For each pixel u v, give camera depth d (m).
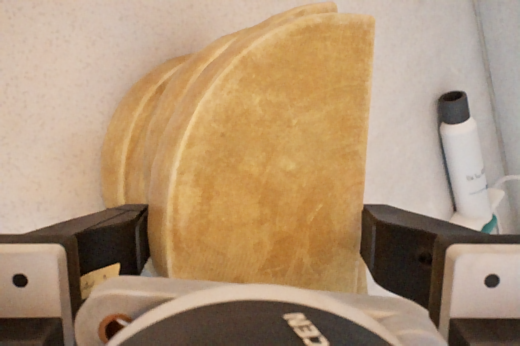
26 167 0.218
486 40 0.498
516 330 0.084
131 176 0.215
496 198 0.510
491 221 0.530
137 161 0.213
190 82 0.185
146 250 0.153
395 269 0.138
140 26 0.245
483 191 0.480
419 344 0.065
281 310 0.056
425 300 0.132
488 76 0.520
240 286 0.061
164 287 0.070
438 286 0.093
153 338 0.055
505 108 0.537
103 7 0.231
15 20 0.206
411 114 0.432
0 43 0.204
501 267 0.086
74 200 0.235
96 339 0.069
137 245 0.144
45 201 0.226
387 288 0.141
